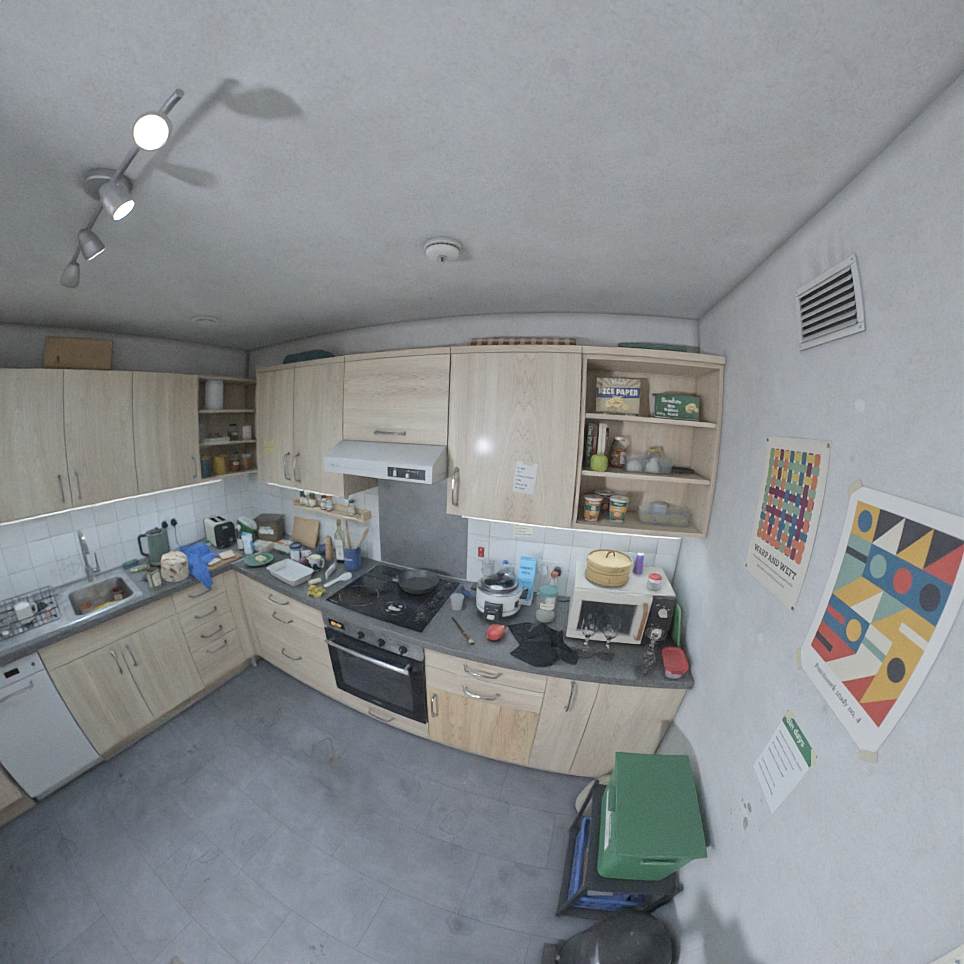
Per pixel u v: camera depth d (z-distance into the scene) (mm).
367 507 2003
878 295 283
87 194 281
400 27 202
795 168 304
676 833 453
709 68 197
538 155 479
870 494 339
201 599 1487
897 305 246
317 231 751
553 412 1269
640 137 379
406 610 1482
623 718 1060
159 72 150
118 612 961
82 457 967
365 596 1572
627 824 519
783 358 639
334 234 782
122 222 438
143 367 1441
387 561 2007
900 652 202
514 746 1246
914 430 243
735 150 331
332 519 2117
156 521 1604
